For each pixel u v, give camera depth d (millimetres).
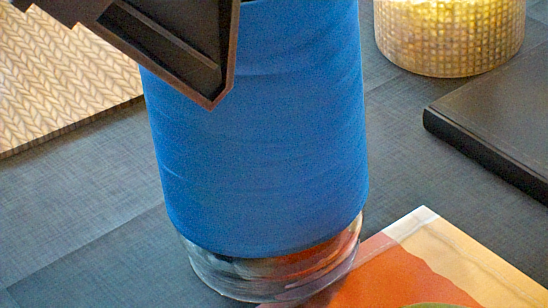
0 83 575
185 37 348
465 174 491
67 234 484
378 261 452
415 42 540
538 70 526
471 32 531
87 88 564
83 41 600
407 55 548
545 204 469
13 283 463
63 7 296
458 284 438
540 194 467
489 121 498
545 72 524
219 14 349
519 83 519
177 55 351
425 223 468
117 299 450
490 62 544
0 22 624
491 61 544
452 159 500
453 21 527
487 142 488
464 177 490
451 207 475
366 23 596
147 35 341
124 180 510
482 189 482
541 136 487
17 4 289
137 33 339
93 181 511
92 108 550
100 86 565
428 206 477
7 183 516
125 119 547
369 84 552
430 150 507
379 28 560
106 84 566
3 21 625
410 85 548
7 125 545
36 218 494
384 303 434
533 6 594
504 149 482
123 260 468
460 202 477
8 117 551
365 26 594
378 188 489
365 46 578
